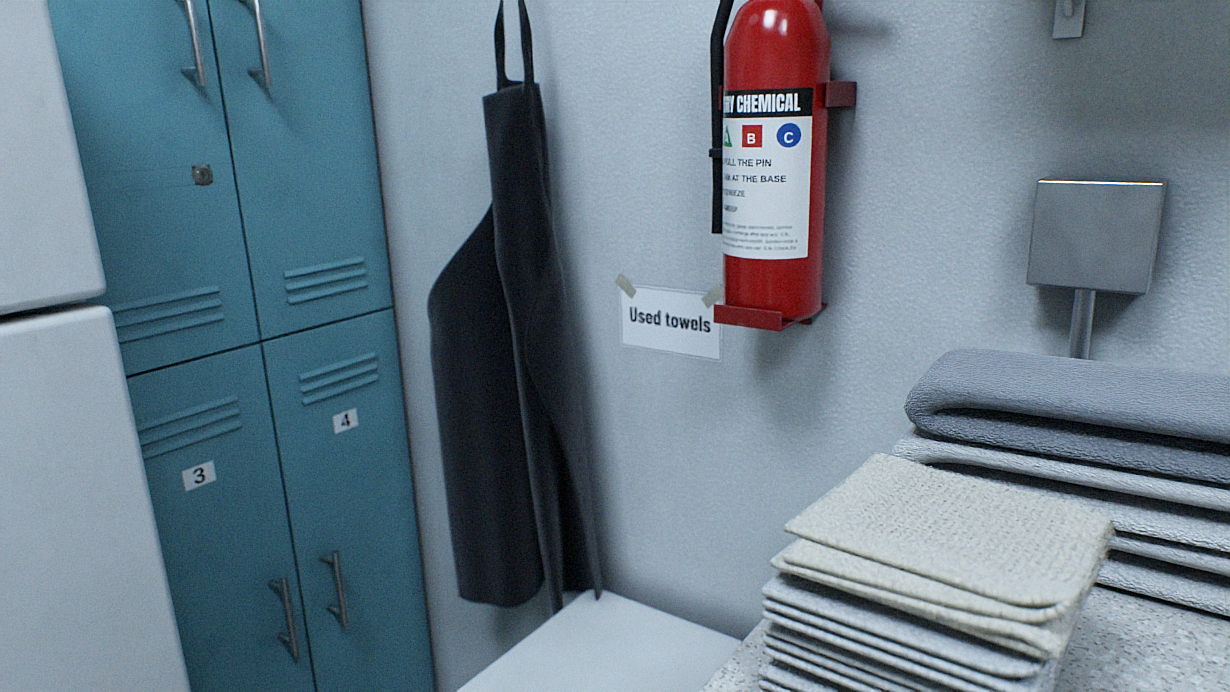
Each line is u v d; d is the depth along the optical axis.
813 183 0.866
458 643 1.583
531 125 1.088
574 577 1.338
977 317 0.887
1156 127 0.756
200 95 1.115
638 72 1.051
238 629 1.275
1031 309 0.855
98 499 0.891
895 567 0.452
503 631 1.494
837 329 0.982
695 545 1.189
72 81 0.991
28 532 0.841
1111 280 0.763
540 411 1.181
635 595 1.282
